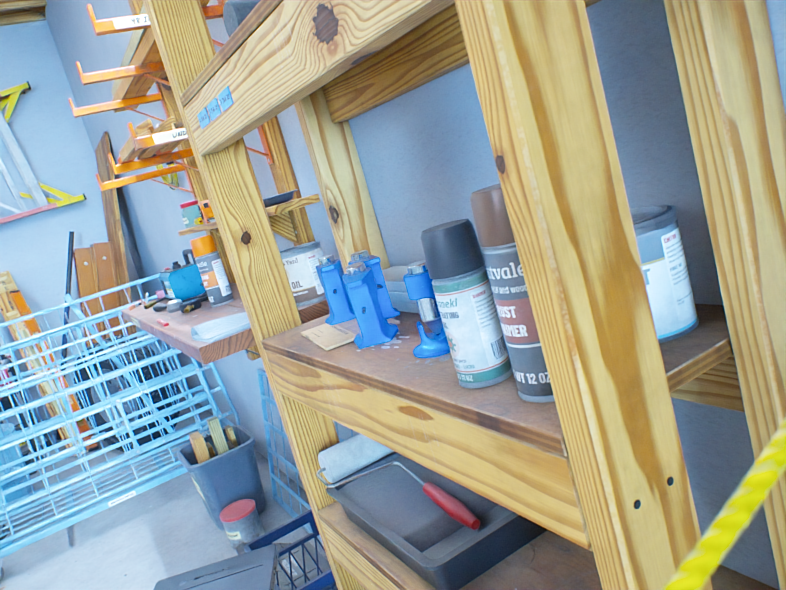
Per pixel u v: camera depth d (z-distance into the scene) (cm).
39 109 454.9
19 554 282.3
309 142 128.6
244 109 89.9
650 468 52.1
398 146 118.6
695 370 60.4
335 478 122.4
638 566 51.7
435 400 69.5
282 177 162.5
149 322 194.2
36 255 456.2
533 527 100.4
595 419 49.1
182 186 272.4
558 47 46.5
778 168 59.2
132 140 149.4
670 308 65.8
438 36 92.2
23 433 299.8
